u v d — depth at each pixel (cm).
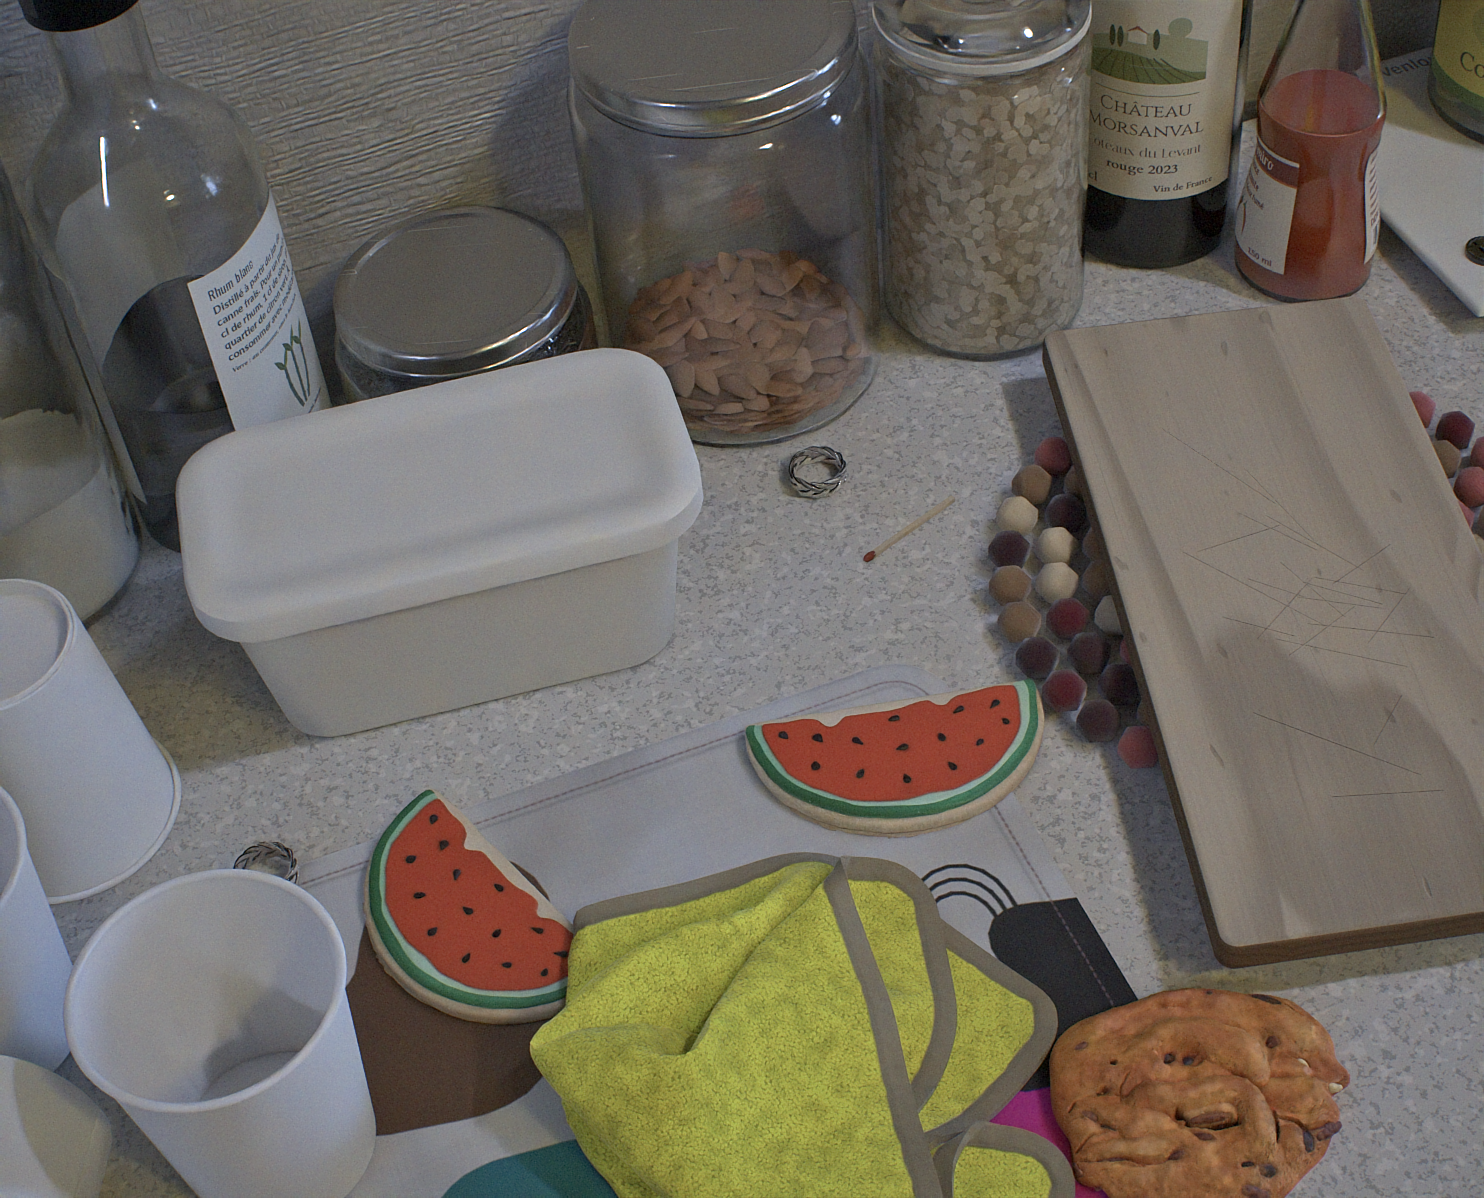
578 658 77.2
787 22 77.1
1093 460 79.7
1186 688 72.2
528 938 69.9
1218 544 76.5
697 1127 61.7
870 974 66.7
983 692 75.3
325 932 60.9
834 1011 65.5
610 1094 62.0
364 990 69.9
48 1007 67.0
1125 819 72.6
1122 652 76.4
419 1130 66.3
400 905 71.2
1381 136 93.8
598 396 76.1
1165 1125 63.0
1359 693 71.5
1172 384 82.1
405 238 83.7
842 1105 64.0
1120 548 76.7
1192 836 68.3
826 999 65.8
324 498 73.8
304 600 70.2
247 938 63.9
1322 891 66.4
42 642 70.2
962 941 69.2
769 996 65.2
